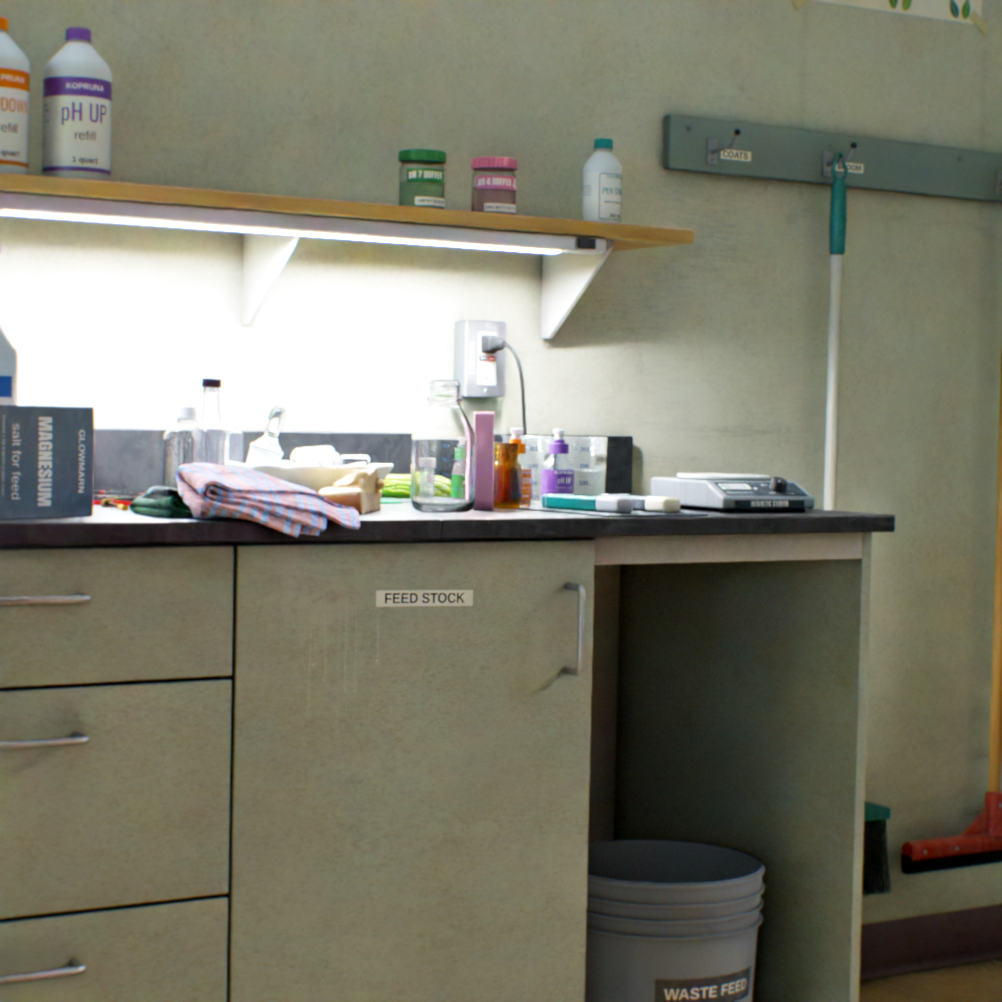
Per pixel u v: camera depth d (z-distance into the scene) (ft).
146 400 10.259
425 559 8.689
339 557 8.475
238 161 10.463
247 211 9.694
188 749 8.159
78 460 8.165
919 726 13.096
